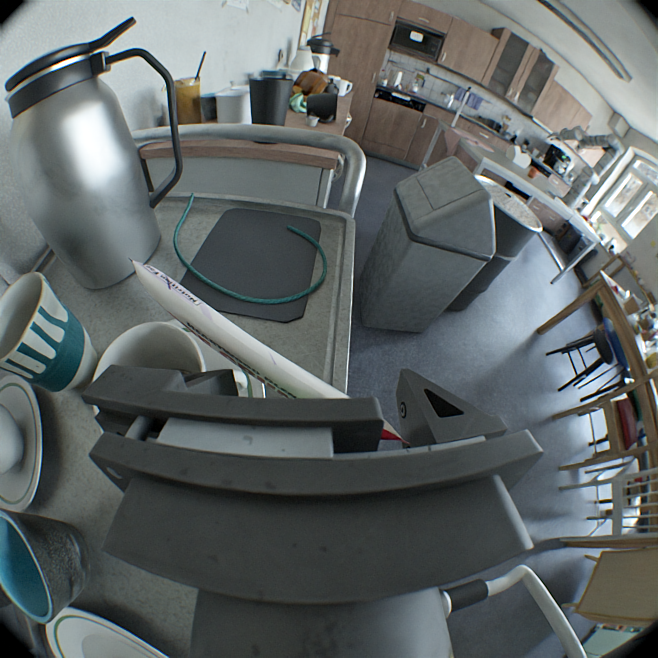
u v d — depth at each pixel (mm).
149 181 441
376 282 1086
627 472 552
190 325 90
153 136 238
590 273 2448
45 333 93
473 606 543
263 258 263
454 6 980
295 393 89
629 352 747
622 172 1587
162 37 209
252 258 260
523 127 2099
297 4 620
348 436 52
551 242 2833
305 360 213
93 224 146
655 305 1299
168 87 123
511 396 1214
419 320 1194
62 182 98
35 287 102
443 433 73
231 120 378
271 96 301
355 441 53
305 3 687
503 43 1089
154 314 205
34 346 84
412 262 850
